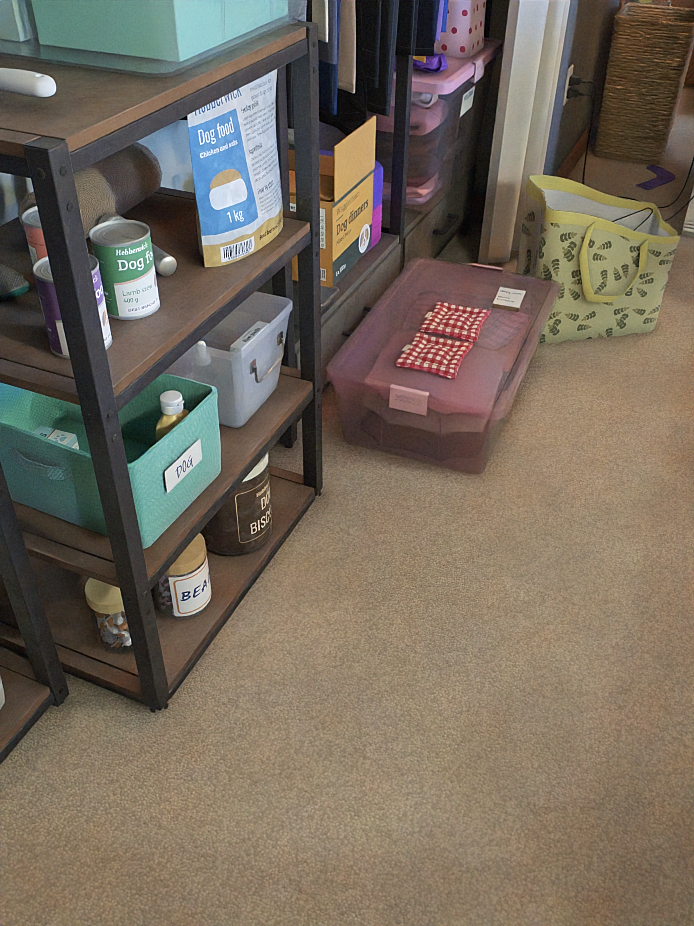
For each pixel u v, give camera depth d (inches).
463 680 56.42
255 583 63.01
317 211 56.22
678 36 120.48
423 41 77.14
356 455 74.95
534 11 86.70
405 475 72.87
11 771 51.00
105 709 54.43
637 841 47.99
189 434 49.99
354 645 58.61
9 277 47.63
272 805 49.47
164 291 48.29
